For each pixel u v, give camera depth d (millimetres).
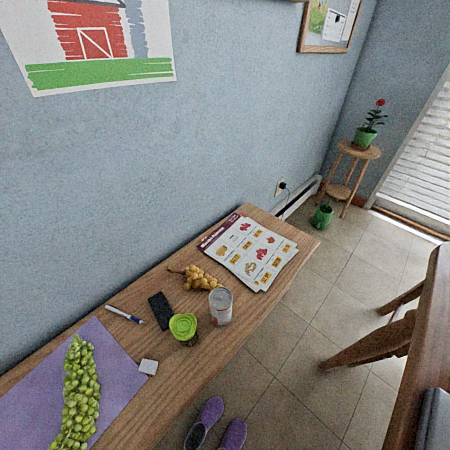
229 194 825
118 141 406
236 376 789
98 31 290
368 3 858
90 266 507
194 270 574
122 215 506
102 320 533
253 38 510
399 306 800
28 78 262
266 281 609
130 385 424
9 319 410
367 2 846
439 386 187
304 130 1043
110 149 403
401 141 1165
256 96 640
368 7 877
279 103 753
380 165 1319
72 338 495
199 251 710
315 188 1594
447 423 152
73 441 332
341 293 1042
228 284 614
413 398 182
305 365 808
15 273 378
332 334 894
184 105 474
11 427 362
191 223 737
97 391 402
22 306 419
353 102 1240
